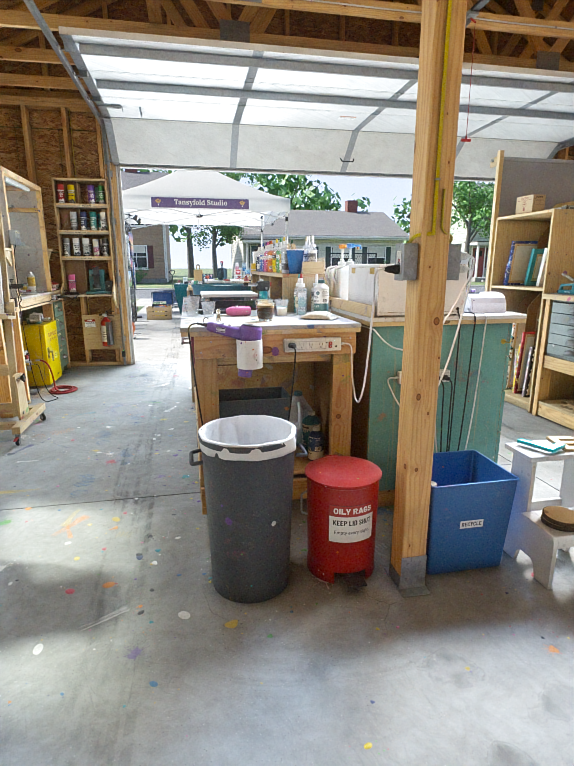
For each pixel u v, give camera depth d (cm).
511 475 173.8
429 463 157.1
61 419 352.4
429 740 113.8
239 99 404.9
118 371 512.8
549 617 153.6
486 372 218.0
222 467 148.2
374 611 156.4
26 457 282.5
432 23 127.5
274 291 283.3
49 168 500.3
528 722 118.2
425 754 110.5
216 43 311.2
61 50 303.4
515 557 184.4
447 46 127.2
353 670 133.6
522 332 395.8
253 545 154.2
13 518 214.1
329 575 170.0
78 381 468.5
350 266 231.0
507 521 174.4
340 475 165.2
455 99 131.7
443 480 196.2
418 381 149.4
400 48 384.0
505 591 165.9
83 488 243.0
